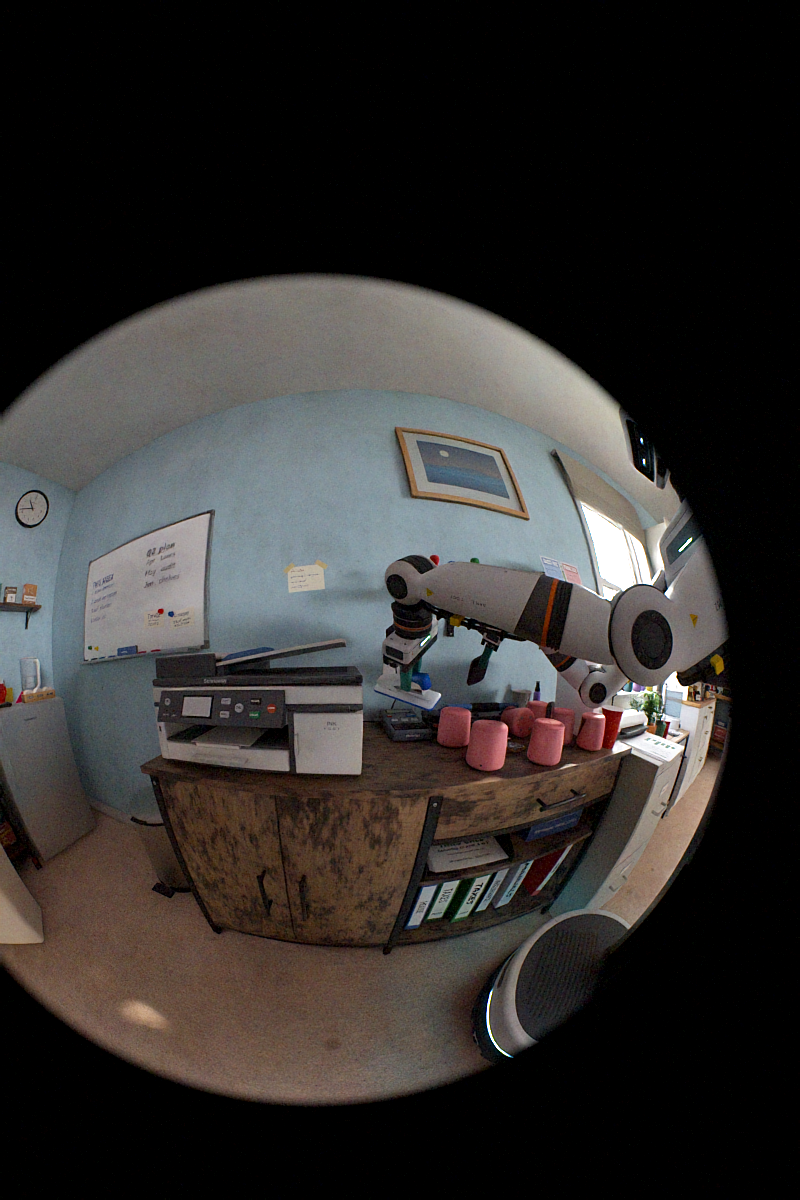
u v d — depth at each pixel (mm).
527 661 744
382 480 725
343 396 649
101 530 913
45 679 1041
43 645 1006
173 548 856
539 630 173
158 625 908
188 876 524
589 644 128
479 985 251
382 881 443
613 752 308
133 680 980
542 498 600
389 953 489
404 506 733
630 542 508
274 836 457
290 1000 330
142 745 1021
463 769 428
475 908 494
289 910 495
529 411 363
